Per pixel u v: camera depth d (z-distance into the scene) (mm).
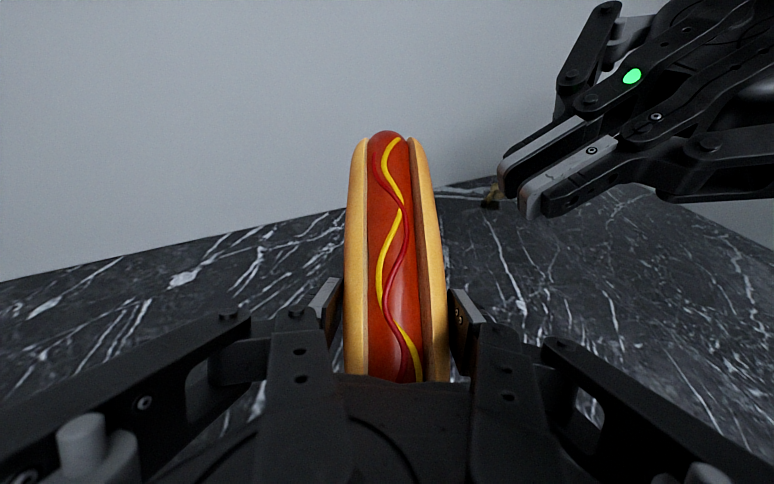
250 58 288
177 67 265
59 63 227
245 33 274
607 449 63
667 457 53
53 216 288
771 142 82
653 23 123
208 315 80
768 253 567
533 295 393
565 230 528
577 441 72
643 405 60
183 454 218
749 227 597
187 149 311
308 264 379
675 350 356
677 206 673
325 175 425
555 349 80
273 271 362
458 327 108
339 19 306
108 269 331
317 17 295
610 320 378
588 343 346
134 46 242
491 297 380
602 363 75
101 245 329
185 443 65
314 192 435
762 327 407
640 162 101
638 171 105
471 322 96
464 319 101
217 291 329
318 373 52
